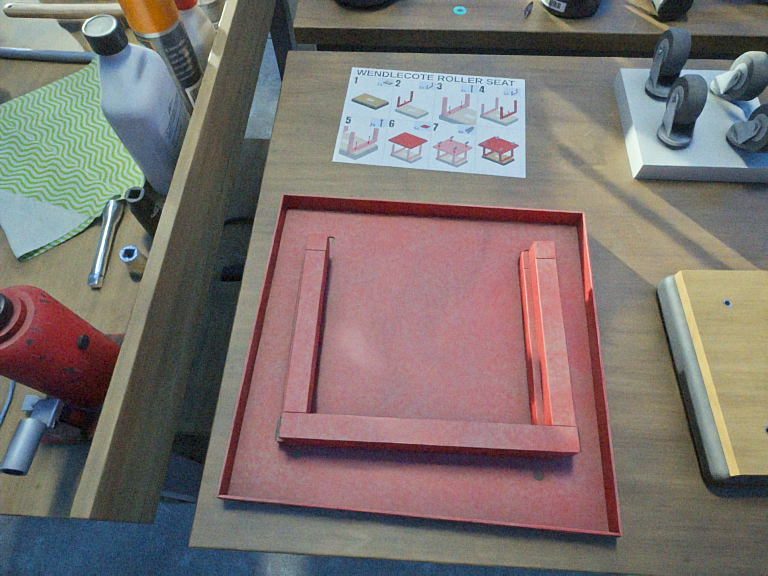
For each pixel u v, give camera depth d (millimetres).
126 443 486
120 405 474
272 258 635
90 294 640
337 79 811
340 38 888
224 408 571
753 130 649
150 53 597
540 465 534
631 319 612
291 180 718
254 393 575
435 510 516
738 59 690
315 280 584
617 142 740
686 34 682
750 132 654
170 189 589
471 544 504
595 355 572
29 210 699
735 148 692
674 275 597
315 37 889
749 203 686
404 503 520
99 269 641
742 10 871
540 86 795
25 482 538
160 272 541
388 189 708
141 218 630
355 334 606
